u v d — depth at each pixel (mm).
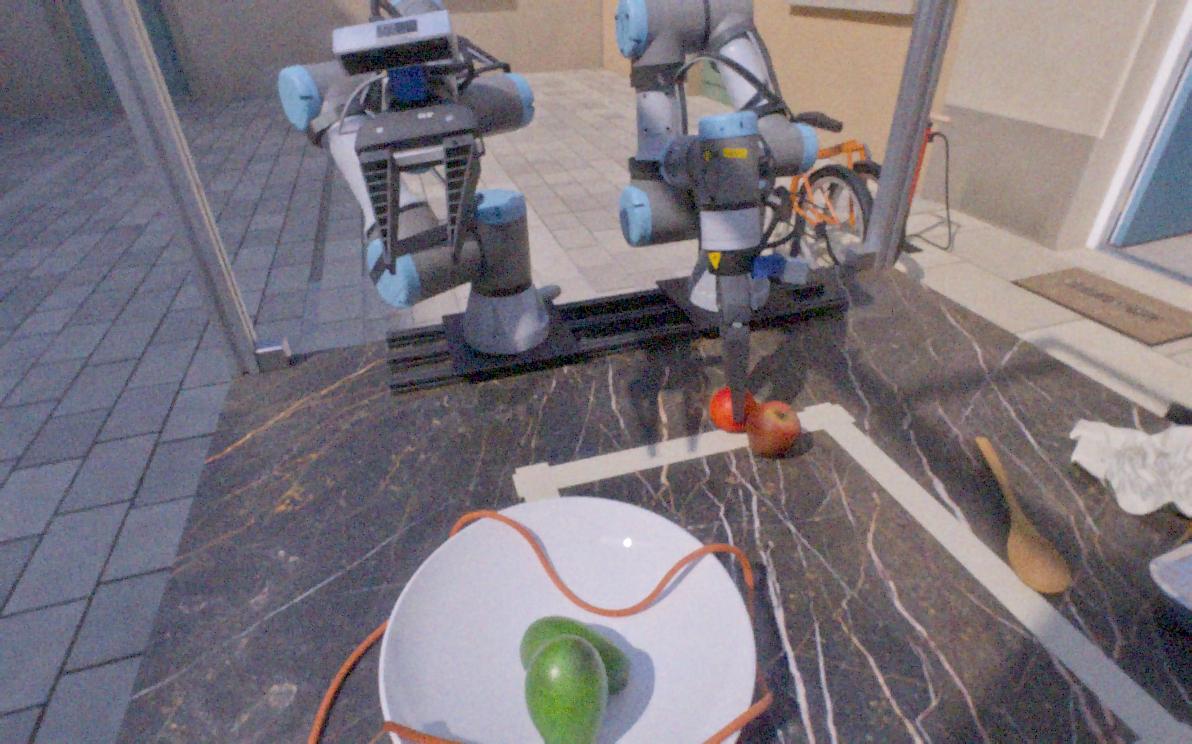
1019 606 561
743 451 749
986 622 550
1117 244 3009
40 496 1839
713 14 810
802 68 4619
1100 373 2166
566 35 8342
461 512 682
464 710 472
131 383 2334
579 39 8412
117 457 1976
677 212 889
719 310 721
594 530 593
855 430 774
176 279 3123
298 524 676
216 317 874
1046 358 893
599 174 4381
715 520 660
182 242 813
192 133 5983
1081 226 2988
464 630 527
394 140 498
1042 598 567
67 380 2366
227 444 795
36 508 1798
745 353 703
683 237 920
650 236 896
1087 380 845
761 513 666
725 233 684
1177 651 521
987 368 877
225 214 3940
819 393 842
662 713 468
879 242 1135
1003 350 914
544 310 944
